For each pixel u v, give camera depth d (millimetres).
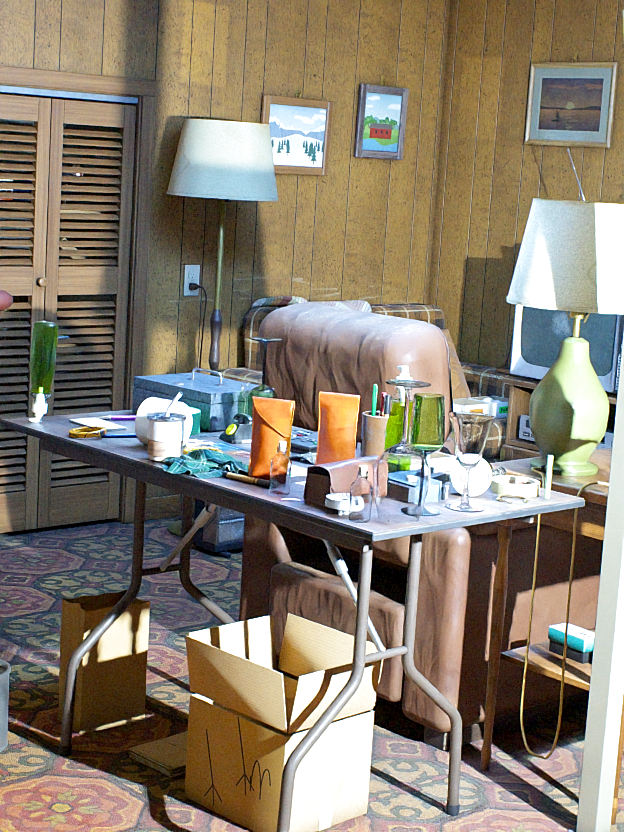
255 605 4163
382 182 6438
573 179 6129
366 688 3280
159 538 5622
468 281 6564
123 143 5556
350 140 6279
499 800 3476
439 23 6513
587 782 3285
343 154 6266
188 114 5715
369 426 3389
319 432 3225
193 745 3355
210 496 3152
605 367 5497
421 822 3334
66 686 3557
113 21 5431
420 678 3230
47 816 3248
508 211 6380
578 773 3662
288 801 3025
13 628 4482
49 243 5415
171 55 5620
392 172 6468
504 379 5806
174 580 5087
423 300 6721
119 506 5812
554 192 6202
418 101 6504
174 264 5781
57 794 3360
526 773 3642
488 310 6493
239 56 5830
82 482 5677
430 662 3703
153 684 4087
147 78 5566
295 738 3165
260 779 3209
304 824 3226
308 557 4165
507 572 3570
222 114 5820
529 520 3152
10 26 5164
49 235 5410
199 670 3307
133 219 5633
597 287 3323
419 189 6592
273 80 5959
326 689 3186
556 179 6190
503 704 3824
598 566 4000
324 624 3938
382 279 6532
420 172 6580
